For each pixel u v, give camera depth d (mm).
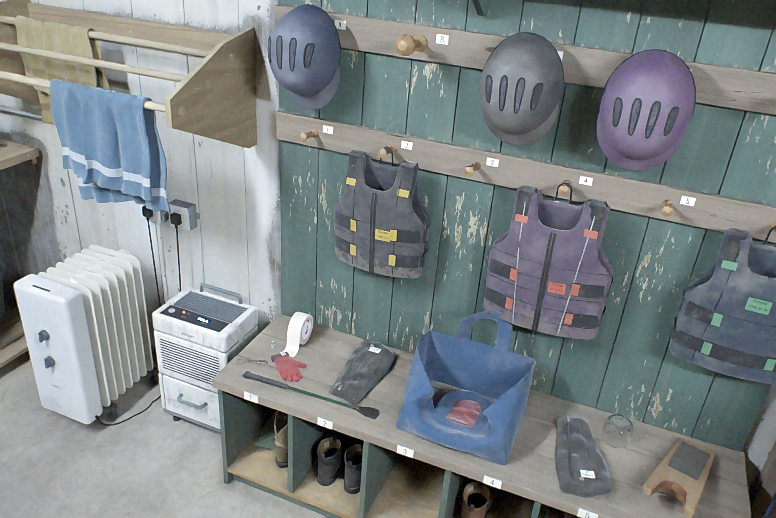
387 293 2181
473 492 2127
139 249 2573
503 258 1834
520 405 1861
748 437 1924
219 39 2015
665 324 1856
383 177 1938
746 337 1649
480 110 1799
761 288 1583
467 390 2040
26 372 2735
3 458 2327
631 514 1708
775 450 1860
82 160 1941
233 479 2314
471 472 1811
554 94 1570
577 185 1765
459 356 2056
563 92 1697
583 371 2021
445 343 2052
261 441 2350
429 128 1879
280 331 2315
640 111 1443
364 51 1856
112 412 2511
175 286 2583
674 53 1561
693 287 1689
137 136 1830
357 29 1816
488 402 1995
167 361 2383
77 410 2371
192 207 2342
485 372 2044
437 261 2059
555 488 1768
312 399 2014
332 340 2289
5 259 2929
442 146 1866
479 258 1993
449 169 1887
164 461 2365
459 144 1864
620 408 2027
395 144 1919
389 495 2201
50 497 2195
